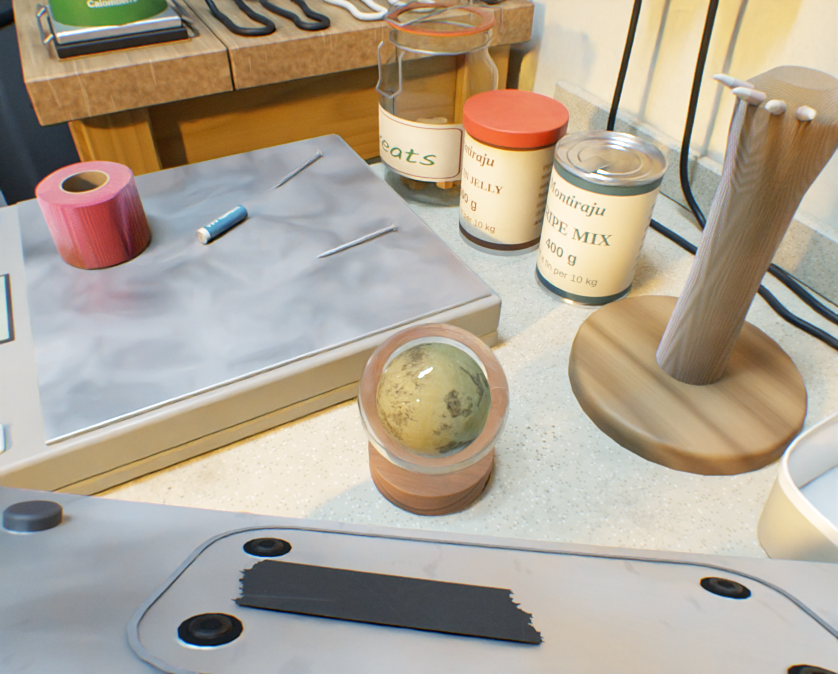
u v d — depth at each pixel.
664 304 0.459
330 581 0.063
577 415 0.404
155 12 0.553
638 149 0.453
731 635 0.059
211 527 0.075
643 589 0.068
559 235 0.458
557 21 0.687
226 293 0.413
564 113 0.483
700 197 0.574
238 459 0.374
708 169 0.557
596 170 0.428
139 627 0.051
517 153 0.470
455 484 0.341
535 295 0.494
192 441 0.364
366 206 0.496
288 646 0.051
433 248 0.455
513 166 0.477
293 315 0.398
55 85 0.507
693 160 0.568
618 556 0.076
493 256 0.532
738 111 0.301
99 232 0.413
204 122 0.632
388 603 0.059
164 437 0.349
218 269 0.432
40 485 0.327
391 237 0.464
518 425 0.397
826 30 0.447
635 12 0.524
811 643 0.058
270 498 0.355
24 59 0.531
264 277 0.426
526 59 0.754
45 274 0.425
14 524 0.068
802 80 0.286
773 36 0.483
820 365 0.442
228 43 0.562
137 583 0.059
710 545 0.338
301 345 0.378
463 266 0.439
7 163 1.731
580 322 0.471
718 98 0.543
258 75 0.582
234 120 0.646
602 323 0.443
